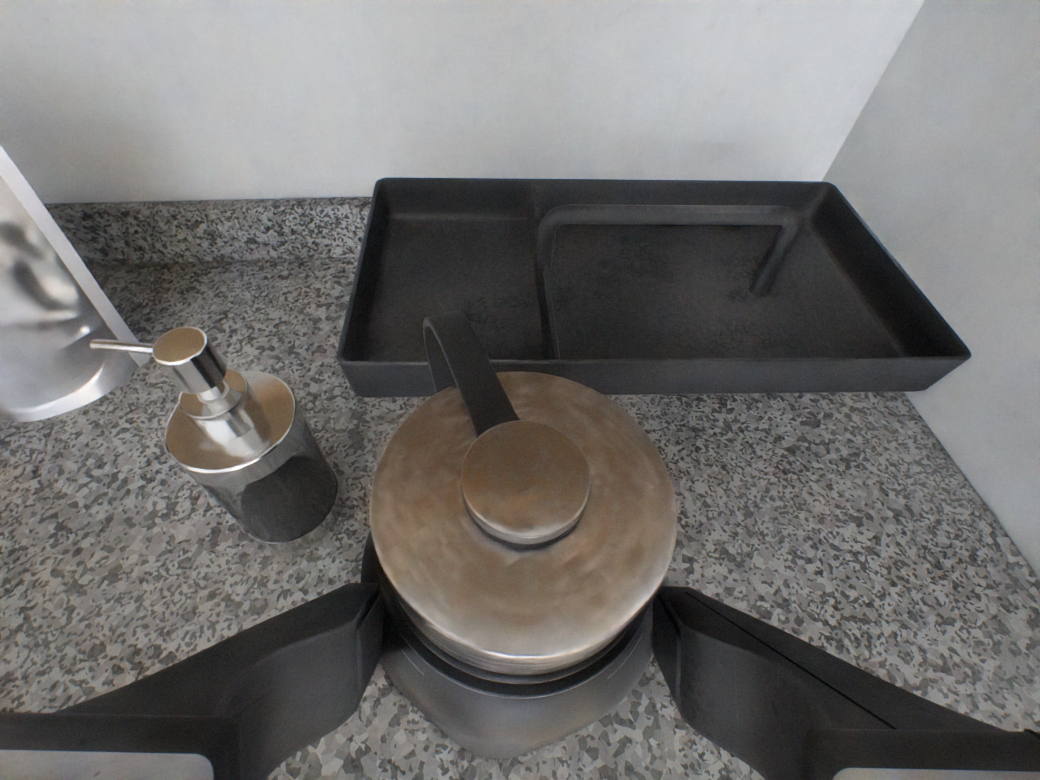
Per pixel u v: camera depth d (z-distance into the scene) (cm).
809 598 32.1
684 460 38.1
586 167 48.3
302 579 31.9
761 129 46.8
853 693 8.2
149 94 40.0
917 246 41.3
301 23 37.2
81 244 47.8
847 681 8.5
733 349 32.7
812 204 41.2
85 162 43.7
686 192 40.0
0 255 31.1
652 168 49.0
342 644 10.5
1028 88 32.8
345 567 32.5
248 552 32.9
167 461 36.8
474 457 10.8
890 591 32.6
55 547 32.7
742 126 46.5
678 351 32.4
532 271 36.9
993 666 30.0
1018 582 33.2
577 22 38.7
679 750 27.0
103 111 40.7
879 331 34.2
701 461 38.1
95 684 28.1
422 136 44.6
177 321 45.5
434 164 46.7
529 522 9.9
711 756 26.9
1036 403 33.3
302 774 25.9
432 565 10.0
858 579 33.0
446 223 40.3
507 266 37.2
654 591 9.8
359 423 39.3
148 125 41.8
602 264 37.7
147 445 37.5
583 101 43.4
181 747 5.7
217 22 36.7
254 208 46.6
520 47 39.7
